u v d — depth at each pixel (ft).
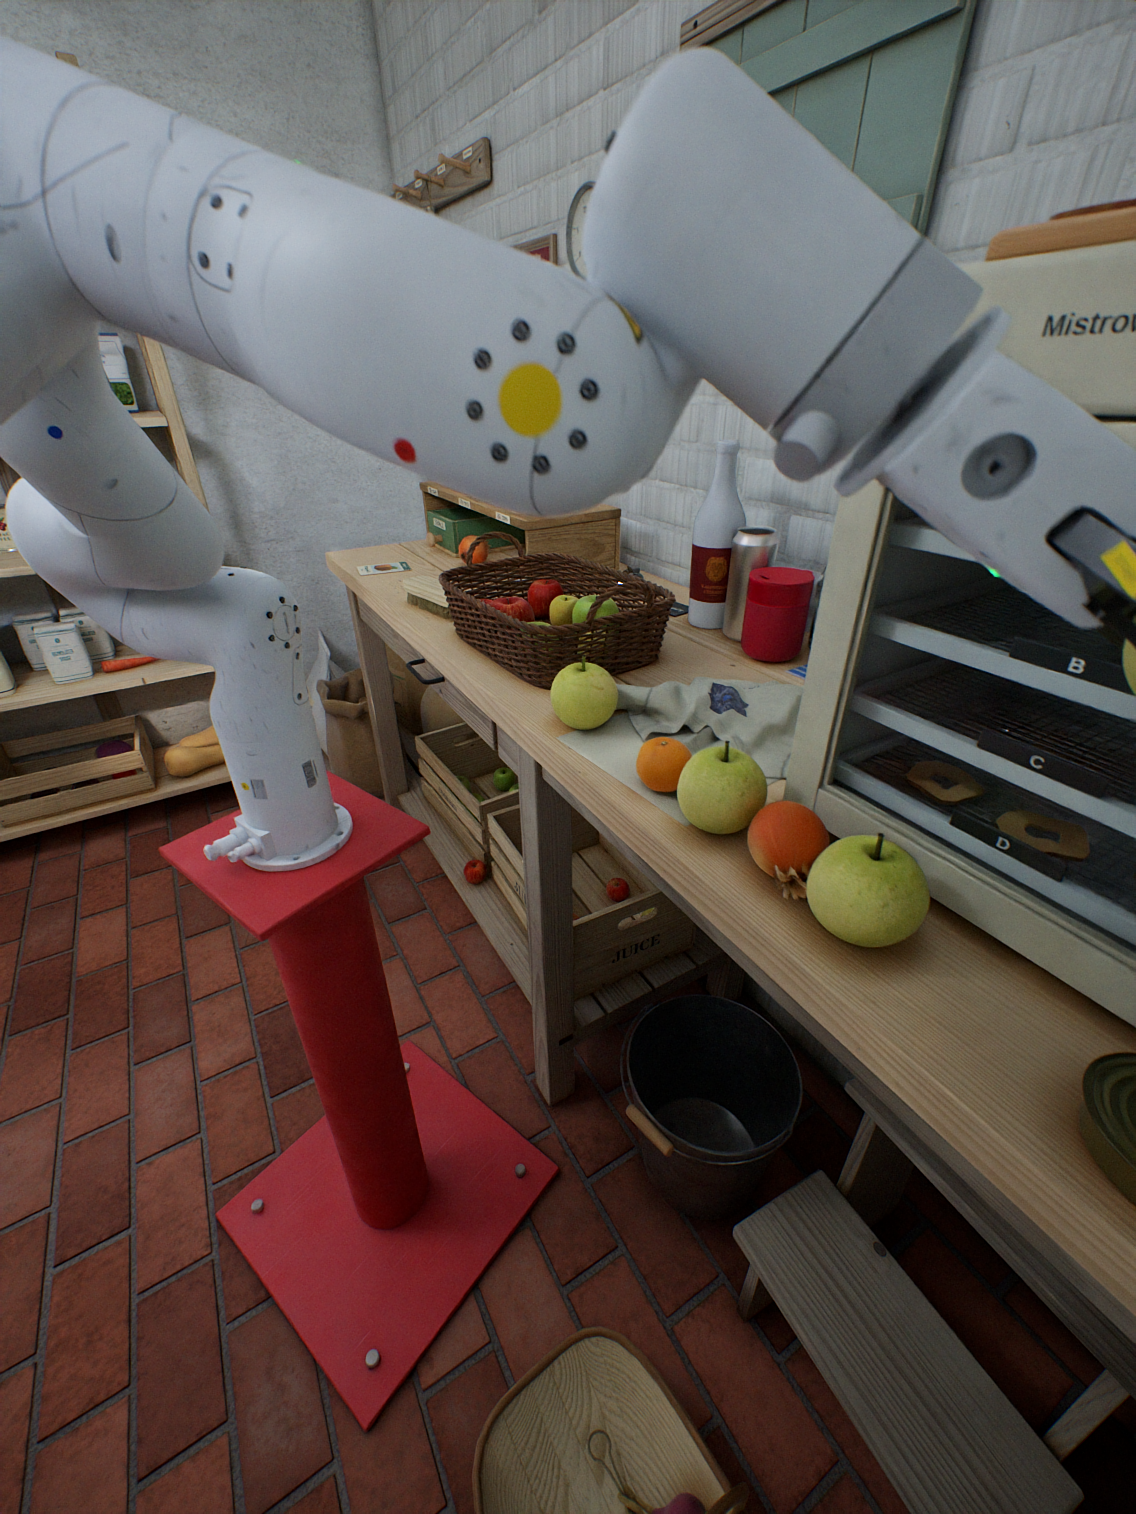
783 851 1.737
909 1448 2.465
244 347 0.847
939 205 2.524
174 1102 4.352
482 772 6.474
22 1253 3.654
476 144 4.951
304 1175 3.905
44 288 0.900
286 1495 2.871
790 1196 3.171
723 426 3.701
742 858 1.939
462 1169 3.913
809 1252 2.978
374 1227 3.653
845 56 2.582
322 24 5.842
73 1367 3.242
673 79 0.699
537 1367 2.926
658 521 4.416
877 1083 1.665
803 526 3.418
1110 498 0.712
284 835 2.349
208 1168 4.004
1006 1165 1.250
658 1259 3.550
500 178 4.930
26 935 5.665
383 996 2.971
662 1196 3.792
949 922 1.710
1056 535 0.745
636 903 4.072
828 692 1.819
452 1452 2.959
